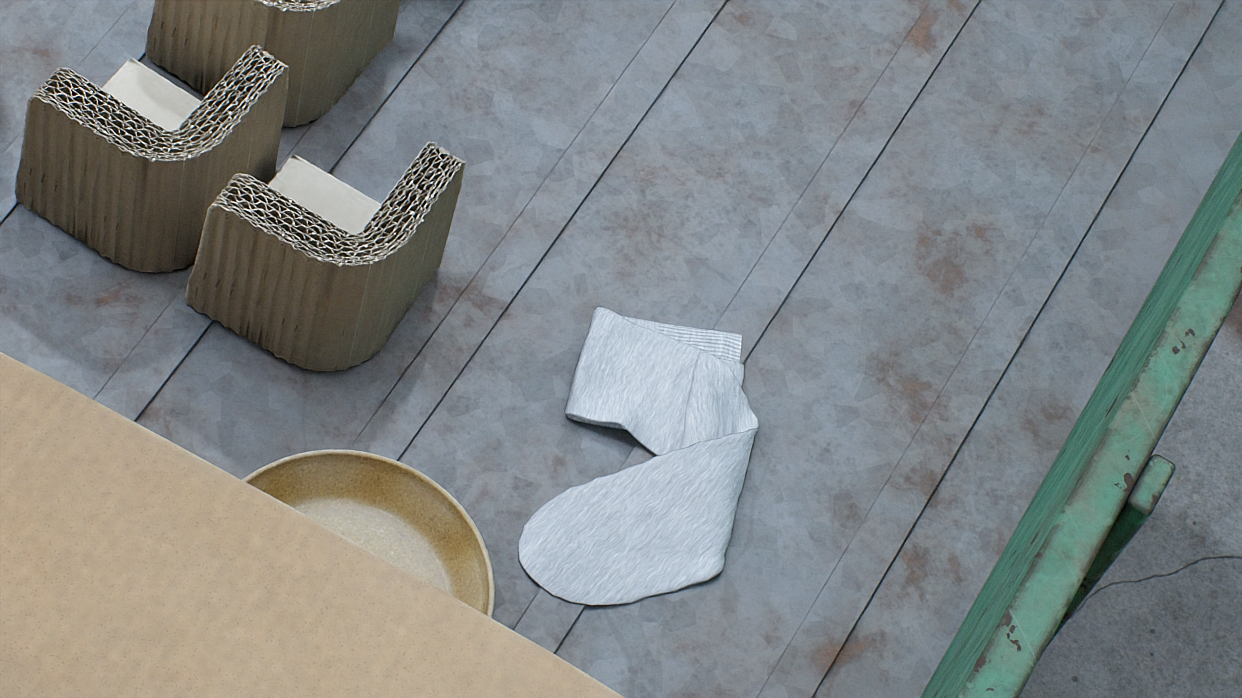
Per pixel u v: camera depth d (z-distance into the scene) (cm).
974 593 154.9
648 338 158.1
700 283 161.0
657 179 163.7
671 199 163.2
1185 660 219.0
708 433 154.8
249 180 145.6
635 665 149.5
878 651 152.3
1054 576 125.3
